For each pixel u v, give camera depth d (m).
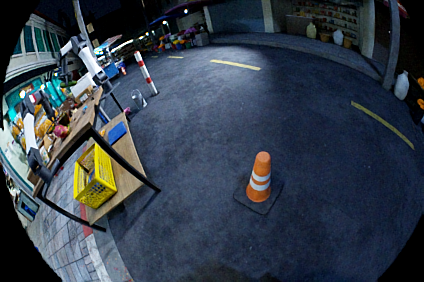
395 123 0.732
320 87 1.546
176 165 1.126
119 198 0.739
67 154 0.379
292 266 0.415
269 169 0.561
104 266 0.393
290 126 1.184
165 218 0.794
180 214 0.810
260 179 0.593
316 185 0.750
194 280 0.445
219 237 0.664
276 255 0.504
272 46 3.351
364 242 0.272
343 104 1.226
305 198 0.715
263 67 2.251
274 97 1.546
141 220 0.784
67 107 0.903
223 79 2.136
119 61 7.337
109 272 0.361
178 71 2.984
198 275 0.475
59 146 0.369
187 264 0.537
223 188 0.911
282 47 3.131
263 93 1.645
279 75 1.940
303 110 1.297
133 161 0.981
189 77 2.513
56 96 2.850
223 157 1.102
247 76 2.070
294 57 2.498
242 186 0.875
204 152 1.175
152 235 0.696
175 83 2.452
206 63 2.970
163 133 1.466
